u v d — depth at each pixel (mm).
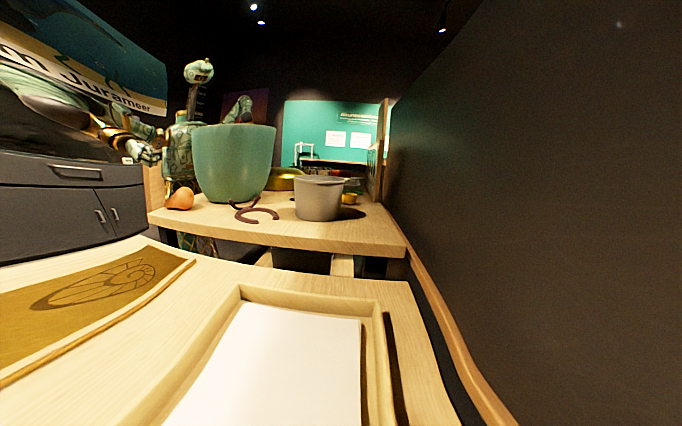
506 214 156
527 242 119
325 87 3377
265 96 3475
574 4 107
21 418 125
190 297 249
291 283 332
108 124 357
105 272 237
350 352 185
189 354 129
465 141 242
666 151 74
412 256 414
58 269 251
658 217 73
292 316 233
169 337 160
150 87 1954
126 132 368
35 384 137
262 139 568
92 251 297
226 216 483
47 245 1185
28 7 1473
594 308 81
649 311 73
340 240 400
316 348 188
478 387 123
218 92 3472
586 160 86
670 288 71
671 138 74
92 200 1291
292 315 234
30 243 1153
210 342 173
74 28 1578
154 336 157
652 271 73
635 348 76
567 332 87
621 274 76
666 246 71
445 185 309
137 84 1835
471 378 130
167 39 2104
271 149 634
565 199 91
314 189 465
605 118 85
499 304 140
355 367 165
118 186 1441
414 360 187
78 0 1630
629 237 75
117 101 1699
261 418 99
